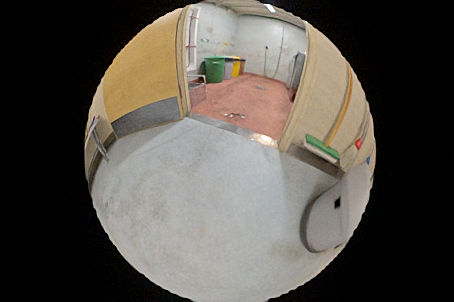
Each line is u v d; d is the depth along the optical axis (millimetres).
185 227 382
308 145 473
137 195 429
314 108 427
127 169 521
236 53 2400
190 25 824
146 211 387
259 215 443
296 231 371
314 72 300
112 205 307
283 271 224
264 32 1550
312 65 279
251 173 596
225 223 415
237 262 293
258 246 344
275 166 635
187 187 515
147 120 755
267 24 1259
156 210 406
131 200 396
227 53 2140
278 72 2324
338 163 503
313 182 557
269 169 619
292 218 422
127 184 452
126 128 685
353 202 110
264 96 1467
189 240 345
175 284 132
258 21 1266
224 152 685
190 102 1001
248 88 1678
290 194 512
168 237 332
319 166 623
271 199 497
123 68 287
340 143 424
